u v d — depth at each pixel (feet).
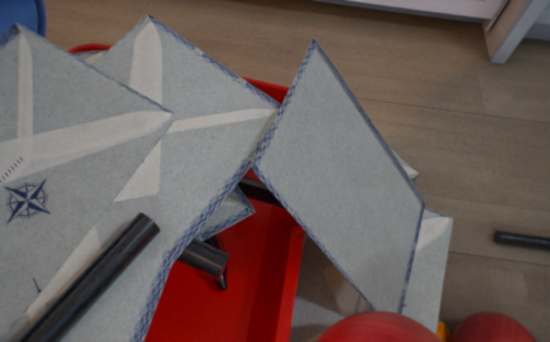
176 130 0.911
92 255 0.809
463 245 1.958
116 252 0.773
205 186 0.873
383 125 2.220
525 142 2.262
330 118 1.030
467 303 1.839
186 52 0.980
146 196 0.857
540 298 1.885
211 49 2.335
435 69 2.436
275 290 1.046
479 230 2.001
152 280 0.803
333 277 1.134
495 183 2.128
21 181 0.846
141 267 0.809
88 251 0.811
